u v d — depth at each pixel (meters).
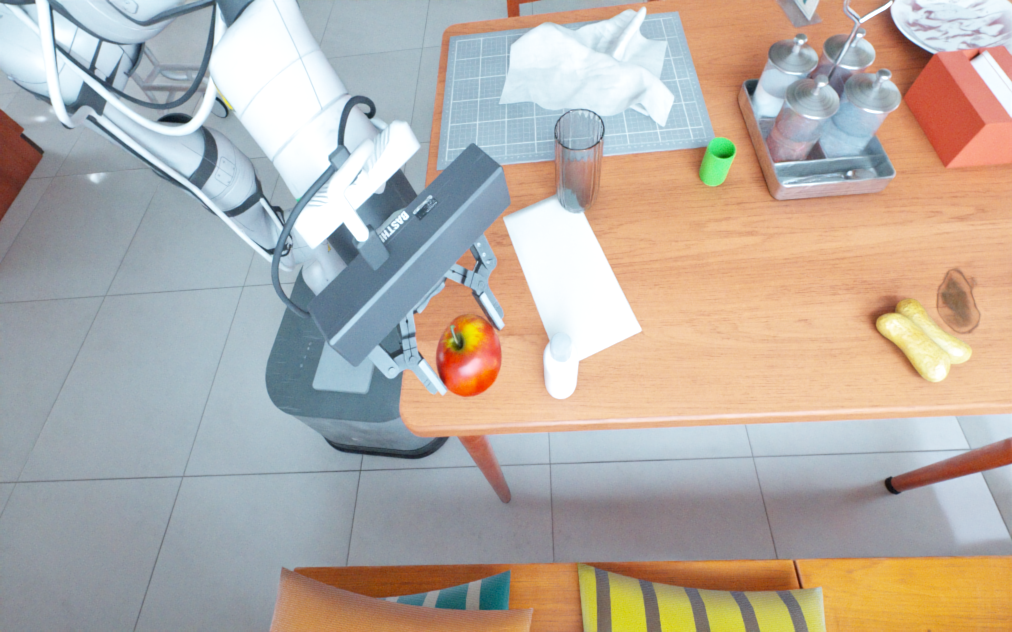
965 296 0.477
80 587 1.152
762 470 1.121
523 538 1.104
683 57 0.693
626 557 1.064
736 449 1.149
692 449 1.160
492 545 1.103
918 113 0.591
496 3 2.180
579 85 0.680
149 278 1.600
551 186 0.604
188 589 1.125
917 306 0.450
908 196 0.541
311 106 0.257
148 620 1.102
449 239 0.220
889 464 1.100
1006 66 0.540
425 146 1.772
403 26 2.168
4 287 1.648
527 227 0.575
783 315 0.488
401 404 0.484
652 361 0.478
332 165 0.230
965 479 1.069
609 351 0.488
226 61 0.239
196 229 1.688
